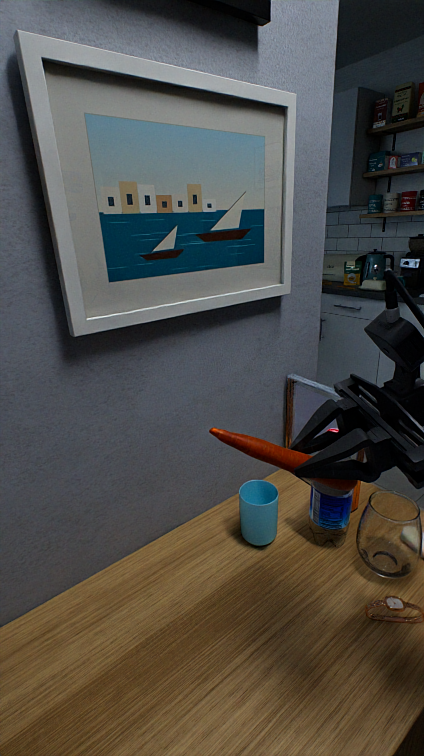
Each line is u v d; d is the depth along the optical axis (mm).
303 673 488
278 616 561
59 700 473
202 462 739
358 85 2724
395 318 330
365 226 2945
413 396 361
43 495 555
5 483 517
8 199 433
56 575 606
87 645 535
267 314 739
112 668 505
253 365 754
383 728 432
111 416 589
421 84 2301
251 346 736
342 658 503
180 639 537
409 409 367
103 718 454
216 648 523
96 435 582
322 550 670
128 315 532
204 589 609
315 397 770
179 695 472
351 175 2613
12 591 566
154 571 646
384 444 347
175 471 702
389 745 418
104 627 558
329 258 3028
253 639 532
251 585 612
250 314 711
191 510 757
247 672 493
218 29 528
